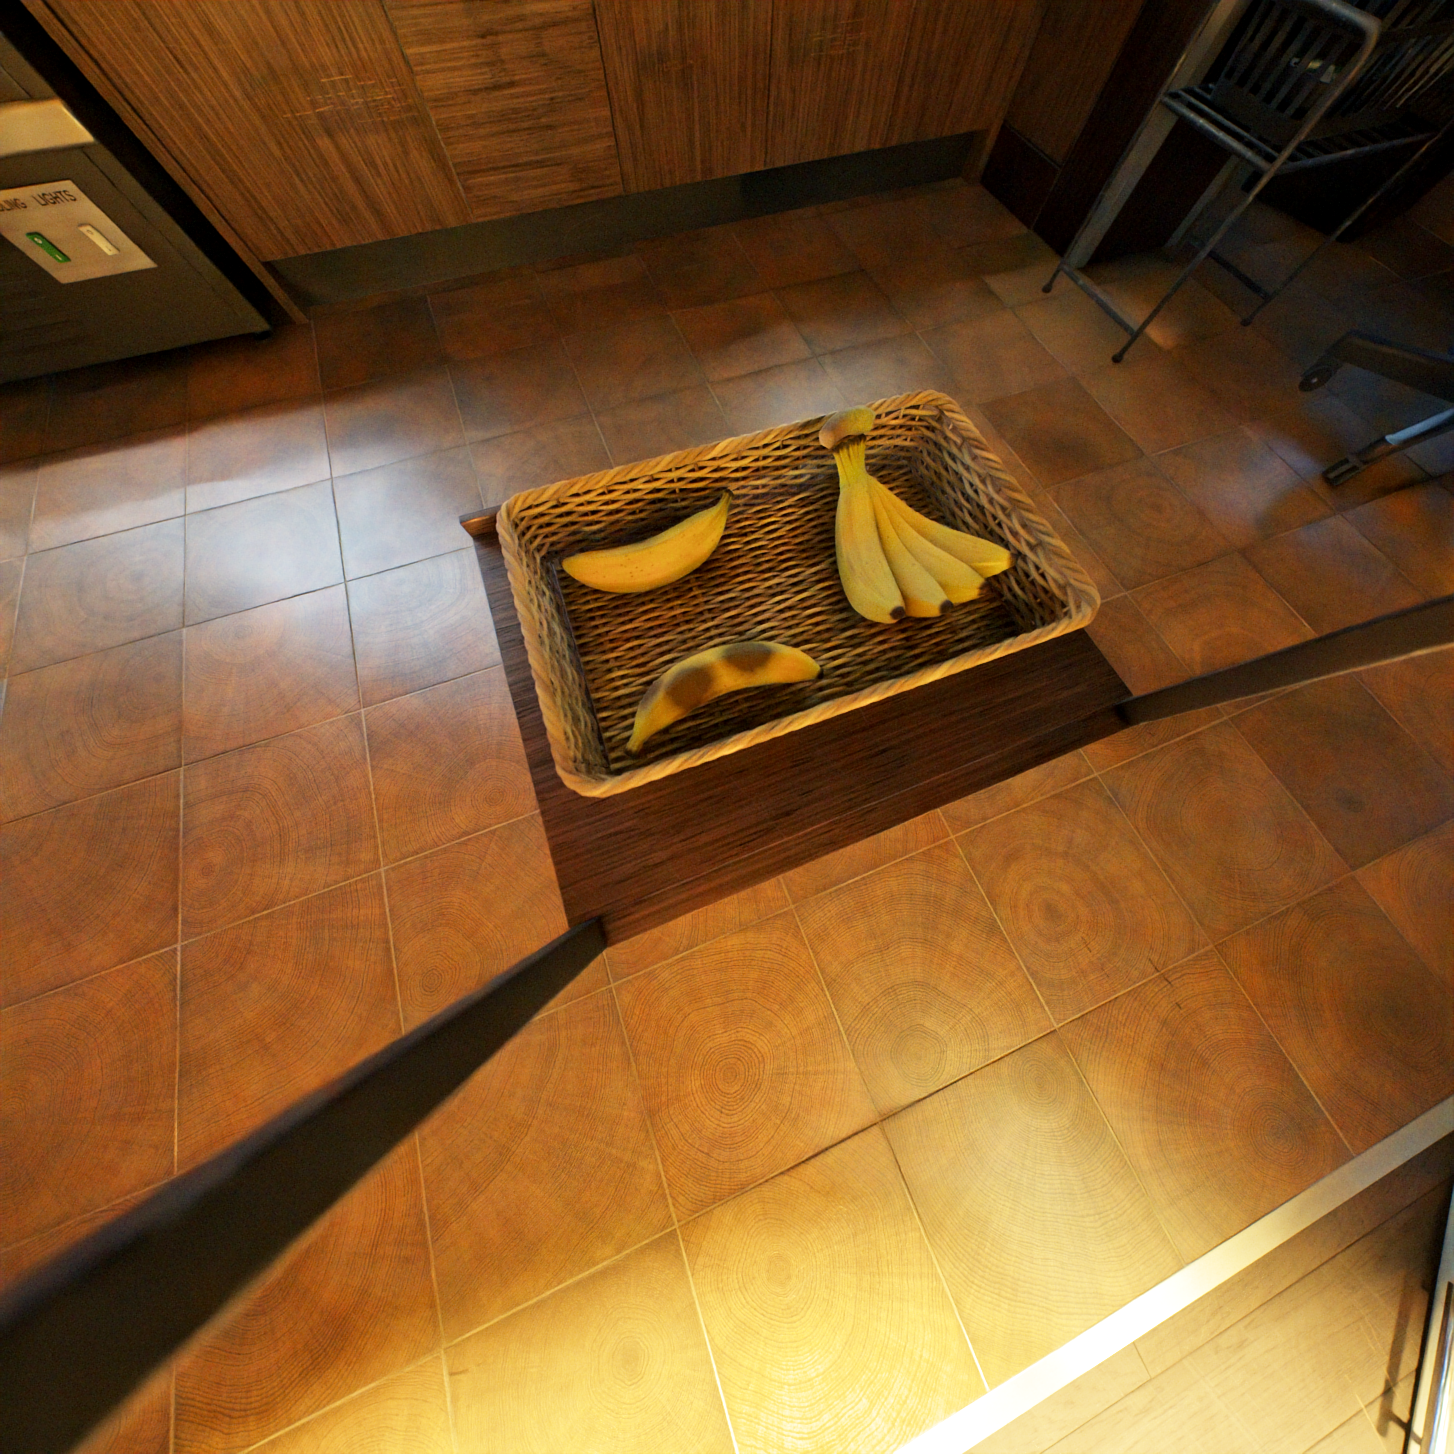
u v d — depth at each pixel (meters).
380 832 0.624
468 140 0.846
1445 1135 0.528
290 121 0.759
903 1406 0.446
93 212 0.719
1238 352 1.005
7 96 0.614
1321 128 0.713
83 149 0.666
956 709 0.338
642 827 0.305
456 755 0.663
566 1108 0.523
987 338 1.008
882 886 0.611
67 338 0.831
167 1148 0.505
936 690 0.343
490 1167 0.504
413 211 0.901
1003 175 1.167
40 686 0.689
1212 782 0.668
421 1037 0.124
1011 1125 0.524
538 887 0.604
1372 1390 0.456
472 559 0.782
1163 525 0.833
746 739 0.256
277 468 0.845
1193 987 0.576
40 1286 0.058
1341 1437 0.444
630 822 0.306
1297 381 0.976
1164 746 0.686
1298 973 0.583
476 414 0.901
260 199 0.821
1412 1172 0.516
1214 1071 0.545
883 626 0.353
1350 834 0.645
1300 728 0.700
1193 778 0.670
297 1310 0.462
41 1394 0.052
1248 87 0.722
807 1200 0.498
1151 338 1.017
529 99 0.828
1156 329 1.028
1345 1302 0.478
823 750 0.326
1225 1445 0.441
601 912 0.287
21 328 0.801
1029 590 0.339
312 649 0.718
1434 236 1.179
